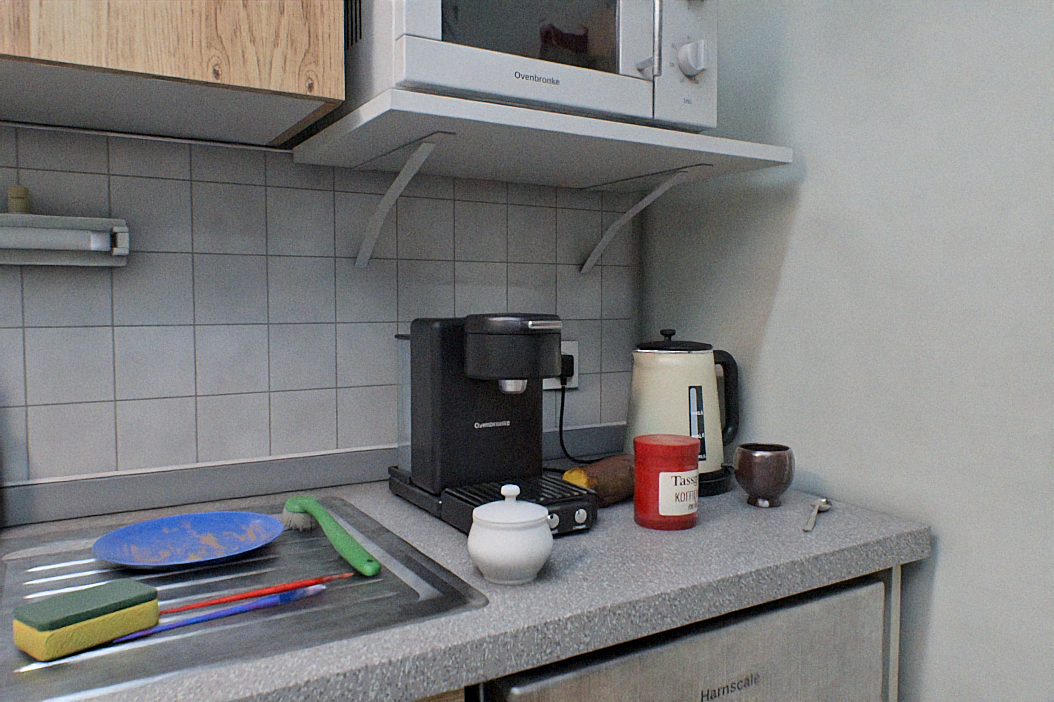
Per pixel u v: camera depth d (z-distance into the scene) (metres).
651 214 1.507
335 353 1.224
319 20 0.878
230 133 1.075
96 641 0.660
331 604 0.759
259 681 0.602
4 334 1.001
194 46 0.814
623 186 1.413
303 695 0.604
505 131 0.953
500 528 0.793
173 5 0.802
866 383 1.119
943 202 1.015
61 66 0.768
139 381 1.084
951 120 1.002
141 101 0.901
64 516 1.039
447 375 1.035
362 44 0.967
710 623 0.870
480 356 0.971
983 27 0.965
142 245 1.077
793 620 0.922
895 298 1.077
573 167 1.212
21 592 0.795
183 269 1.105
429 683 0.659
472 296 1.341
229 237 1.135
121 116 0.975
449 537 0.966
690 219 1.416
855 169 1.124
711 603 0.823
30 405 1.020
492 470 1.077
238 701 0.579
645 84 1.030
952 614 1.021
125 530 0.938
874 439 1.111
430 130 0.949
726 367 1.292
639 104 1.027
